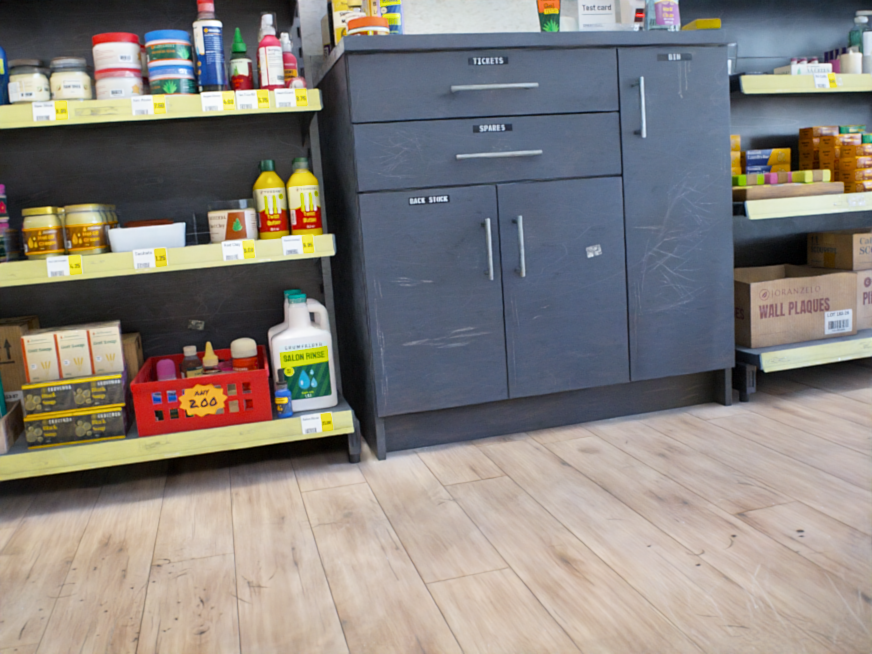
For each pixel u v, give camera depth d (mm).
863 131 2325
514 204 1779
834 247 2257
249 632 1100
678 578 1164
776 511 1367
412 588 1198
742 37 2344
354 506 1541
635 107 1823
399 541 1368
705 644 990
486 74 1724
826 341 2071
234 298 2069
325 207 2194
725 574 1164
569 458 1723
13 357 1764
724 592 1113
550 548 1298
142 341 2024
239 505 1585
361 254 1725
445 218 1743
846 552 1196
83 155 1929
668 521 1364
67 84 1566
